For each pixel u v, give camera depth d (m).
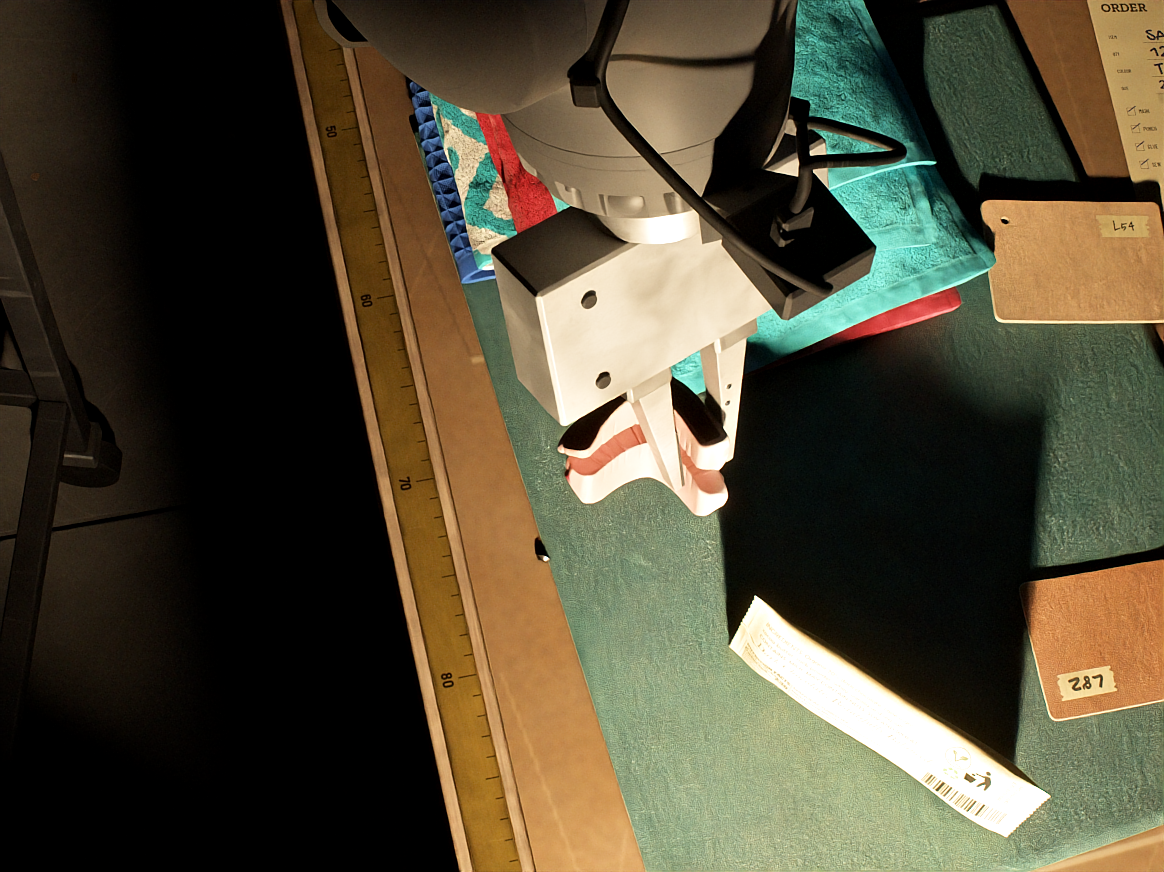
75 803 1.801
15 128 2.102
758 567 1.008
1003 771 0.906
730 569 1.008
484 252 1.055
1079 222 1.095
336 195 1.094
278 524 1.923
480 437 1.036
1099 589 1.005
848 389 1.052
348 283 1.072
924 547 1.015
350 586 1.898
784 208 0.653
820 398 1.049
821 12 1.092
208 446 1.955
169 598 1.888
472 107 0.647
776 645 0.937
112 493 1.931
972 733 0.973
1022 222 1.093
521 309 0.751
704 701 0.978
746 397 1.048
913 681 0.984
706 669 0.985
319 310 2.021
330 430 1.966
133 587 1.892
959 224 1.084
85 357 1.992
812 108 1.060
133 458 1.948
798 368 1.056
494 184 1.070
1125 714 0.978
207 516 1.924
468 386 1.048
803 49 1.076
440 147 1.096
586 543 1.012
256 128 2.109
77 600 1.884
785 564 1.009
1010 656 0.991
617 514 1.019
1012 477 1.032
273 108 2.119
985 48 1.146
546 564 1.008
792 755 0.967
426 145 1.097
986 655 0.991
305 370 1.992
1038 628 0.995
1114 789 0.961
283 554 1.910
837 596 1.003
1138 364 1.062
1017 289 1.076
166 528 1.918
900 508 1.024
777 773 0.963
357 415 1.973
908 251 1.058
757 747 0.969
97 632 1.871
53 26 2.157
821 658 0.928
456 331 1.061
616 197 0.703
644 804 0.955
